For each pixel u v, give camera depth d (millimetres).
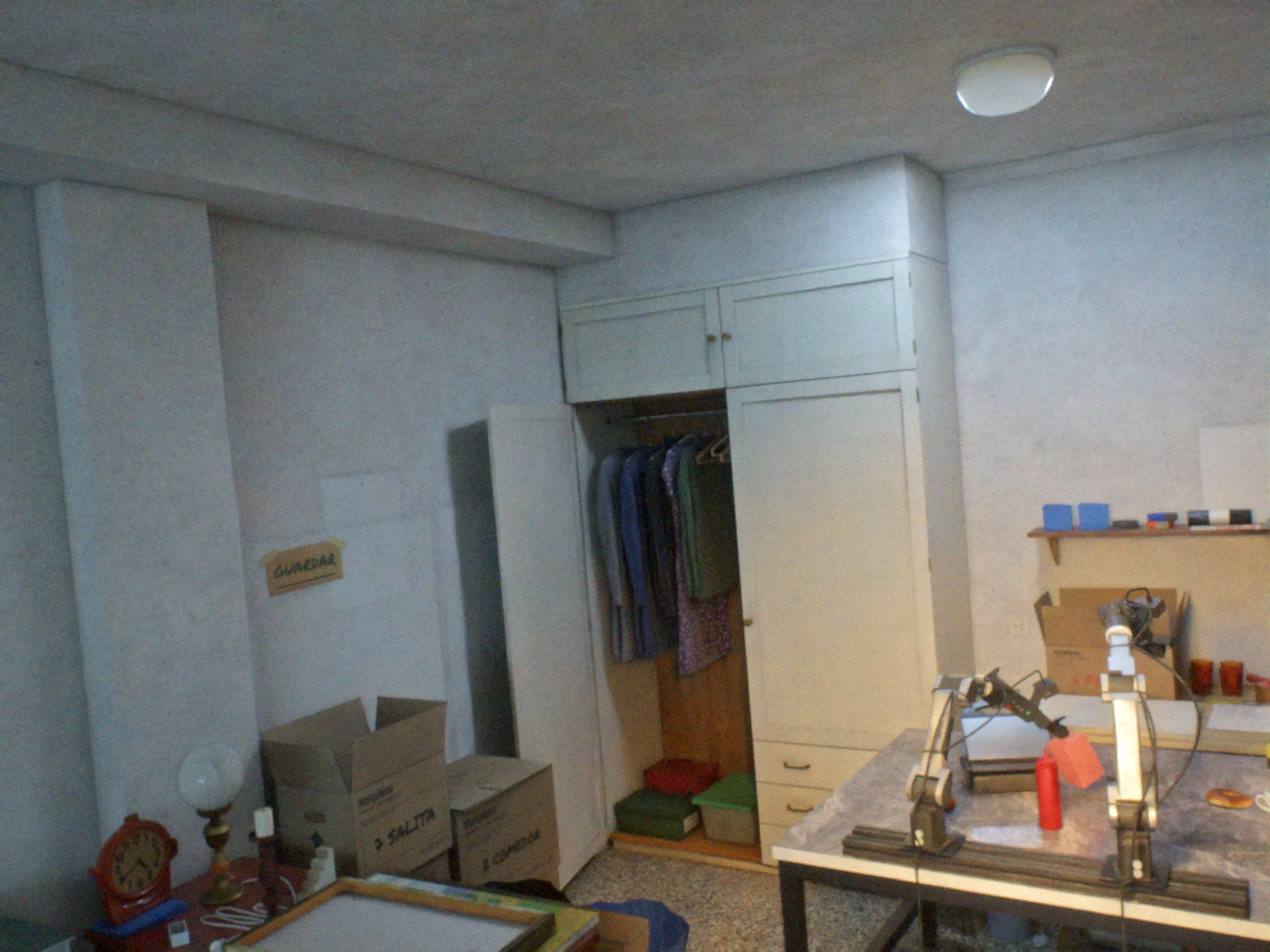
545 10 2264
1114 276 3948
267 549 3219
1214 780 2947
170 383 2825
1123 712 2374
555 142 3288
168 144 2636
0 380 2564
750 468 4178
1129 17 2594
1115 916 2310
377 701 3435
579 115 3029
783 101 3053
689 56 2618
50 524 2653
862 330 3903
